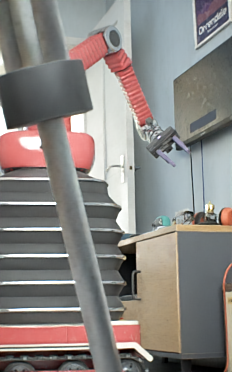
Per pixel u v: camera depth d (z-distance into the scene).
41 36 0.532
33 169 2.287
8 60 0.559
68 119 2.409
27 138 2.287
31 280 2.166
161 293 2.692
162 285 2.686
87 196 2.257
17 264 2.178
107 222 2.262
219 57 3.054
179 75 3.453
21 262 2.177
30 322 2.159
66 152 0.551
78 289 0.559
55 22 0.529
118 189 3.889
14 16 0.543
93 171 4.381
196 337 2.548
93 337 0.560
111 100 4.107
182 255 2.584
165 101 3.817
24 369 2.081
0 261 2.170
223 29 3.212
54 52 0.530
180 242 2.590
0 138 2.311
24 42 0.543
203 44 3.394
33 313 2.151
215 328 2.578
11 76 0.526
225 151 3.150
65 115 0.530
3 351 2.143
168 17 3.823
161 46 3.900
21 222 2.202
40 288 2.170
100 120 4.244
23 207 2.207
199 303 2.574
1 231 2.179
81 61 0.546
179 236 2.593
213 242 2.634
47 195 2.237
